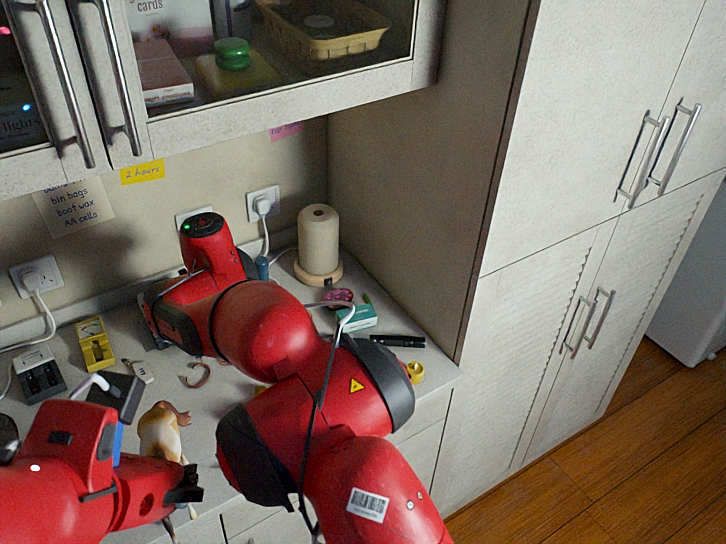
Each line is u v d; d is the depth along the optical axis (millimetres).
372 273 1511
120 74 708
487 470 1829
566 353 1617
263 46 1109
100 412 514
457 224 1142
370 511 539
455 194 1116
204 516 1056
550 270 1294
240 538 1226
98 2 655
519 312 1336
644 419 2257
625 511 1989
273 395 631
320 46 964
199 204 1381
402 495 552
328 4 1143
